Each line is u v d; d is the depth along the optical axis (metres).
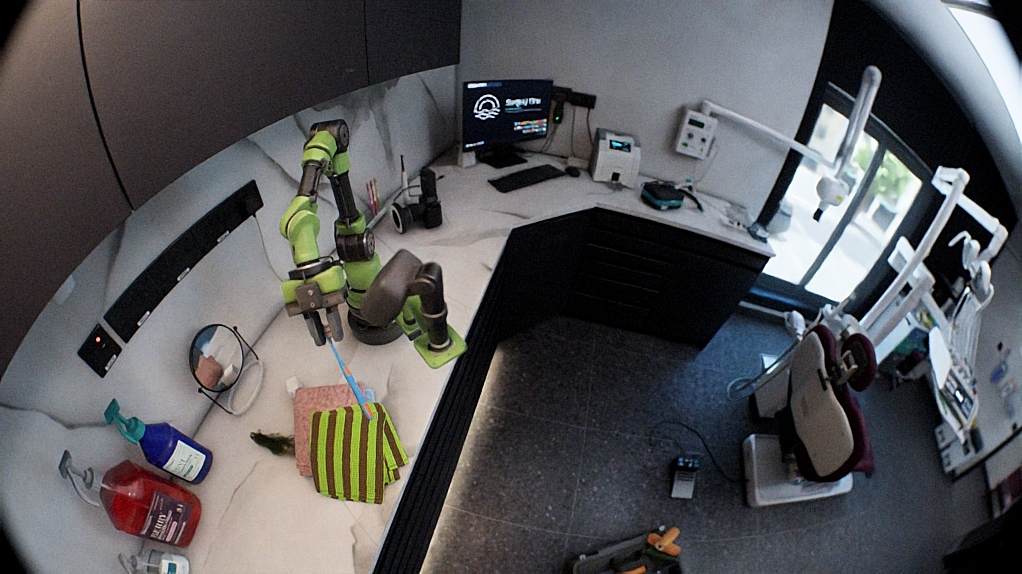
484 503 1.279
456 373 0.951
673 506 1.248
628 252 1.669
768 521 1.076
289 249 0.835
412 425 0.650
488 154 1.809
